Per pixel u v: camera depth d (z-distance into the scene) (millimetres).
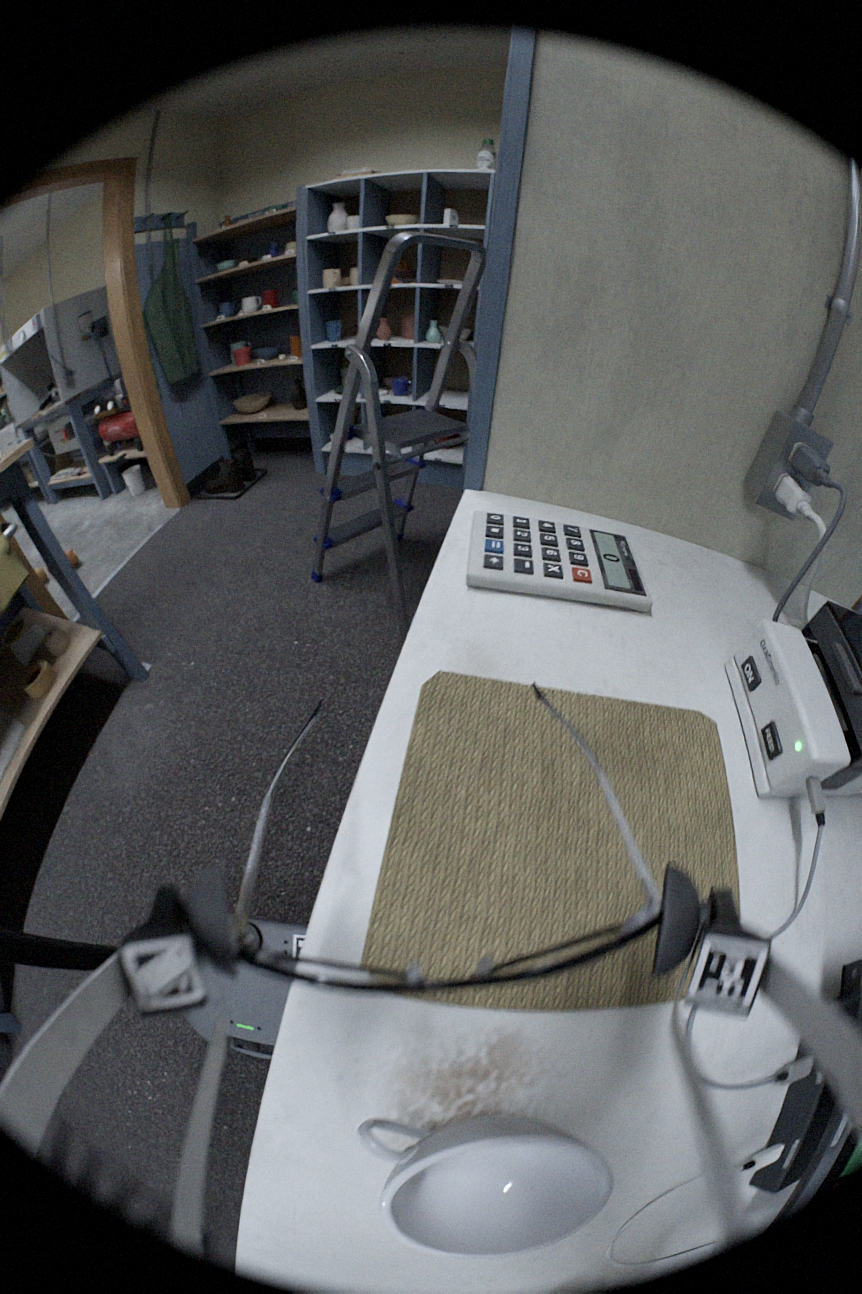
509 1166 79
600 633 307
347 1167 78
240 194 751
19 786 770
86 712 986
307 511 1708
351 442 1855
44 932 529
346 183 692
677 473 356
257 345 1589
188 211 661
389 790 220
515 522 361
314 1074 117
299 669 1166
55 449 1649
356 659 1204
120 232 453
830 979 128
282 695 1106
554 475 401
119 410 1436
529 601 323
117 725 978
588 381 307
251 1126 374
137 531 1621
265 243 1060
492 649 289
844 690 190
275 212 776
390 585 1415
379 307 550
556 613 317
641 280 208
